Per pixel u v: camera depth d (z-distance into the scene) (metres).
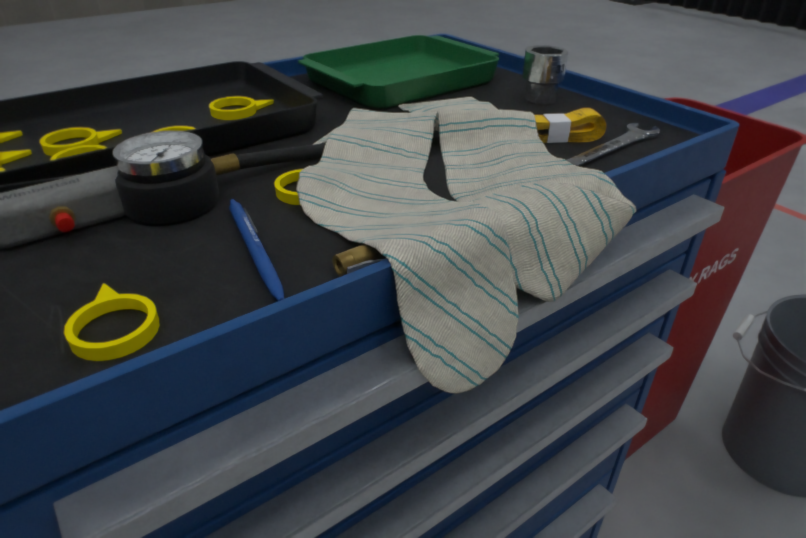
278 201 0.452
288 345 0.327
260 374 0.324
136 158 0.421
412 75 0.724
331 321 0.339
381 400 0.353
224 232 0.412
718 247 1.029
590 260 0.421
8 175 0.426
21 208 0.380
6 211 0.376
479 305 0.383
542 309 0.422
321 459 0.402
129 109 0.610
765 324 1.252
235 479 0.306
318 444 0.389
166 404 0.294
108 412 0.275
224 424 0.323
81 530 0.270
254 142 0.539
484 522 0.599
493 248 0.382
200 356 0.293
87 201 0.402
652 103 0.619
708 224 0.541
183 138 0.441
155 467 0.299
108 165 0.467
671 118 0.608
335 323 0.341
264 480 0.372
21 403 0.253
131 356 0.306
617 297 0.571
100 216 0.413
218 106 0.611
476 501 0.595
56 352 0.307
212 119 0.588
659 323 0.678
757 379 1.257
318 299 0.324
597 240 0.416
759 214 1.080
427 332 0.362
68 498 0.283
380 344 0.379
